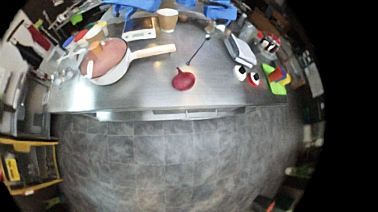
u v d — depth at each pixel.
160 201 0.894
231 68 0.355
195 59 0.366
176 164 1.003
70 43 0.383
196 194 0.891
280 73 0.240
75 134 1.117
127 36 0.388
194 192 0.901
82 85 0.366
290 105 1.003
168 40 0.396
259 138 0.975
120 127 1.119
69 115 1.185
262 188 0.710
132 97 0.340
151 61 0.370
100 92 0.351
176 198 0.896
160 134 1.085
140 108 0.345
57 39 1.036
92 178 0.975
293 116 0.917
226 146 1.008
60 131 1.134
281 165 0.719
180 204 0.867
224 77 0.345
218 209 0.774
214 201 0.830
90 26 1.375
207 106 0.345
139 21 0.403
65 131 1.132
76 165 1.014
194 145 1.040
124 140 1.085
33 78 0.718
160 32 0.413
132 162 1.026
